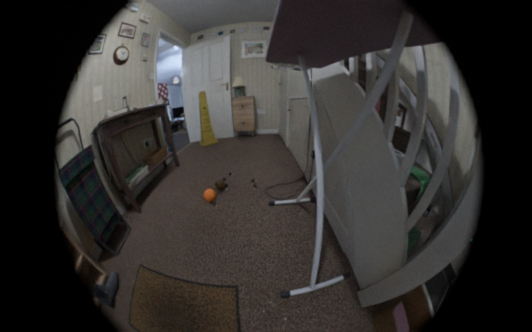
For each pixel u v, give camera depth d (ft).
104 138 0.873
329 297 0.995
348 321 0.581
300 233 2.013
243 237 1.960
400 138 1.352
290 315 0.865
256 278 1.353
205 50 4.386
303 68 1.135
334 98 1.737
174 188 3.058
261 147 5.729
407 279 0.313
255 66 5.791
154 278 0.927
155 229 1.778
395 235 0.709
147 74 2.202
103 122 0.723
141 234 1.546
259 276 1.381
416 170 1.255
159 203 2.460
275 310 0.942
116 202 1.605
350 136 0.859
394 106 0.687
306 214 2.385
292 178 3.517
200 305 0.859
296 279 1.320
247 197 2.858
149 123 3.131
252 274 1.405
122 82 1.198
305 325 0.707
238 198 2.824
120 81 1.095
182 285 1.032
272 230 2.095
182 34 2.981
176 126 12.579
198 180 3.444
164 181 3.354
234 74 5.919
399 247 0.610
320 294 1.066
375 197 1.096
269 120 7.664
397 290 0.352
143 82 2.171
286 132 5.593
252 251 1.737
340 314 0.722
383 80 0.387
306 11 0.343
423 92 0.283
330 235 1.904
